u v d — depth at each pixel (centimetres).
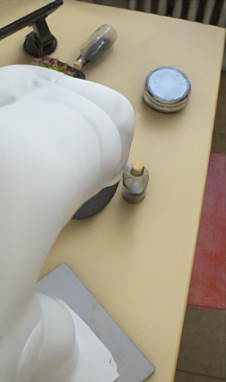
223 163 118.4
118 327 71.8
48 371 45.4
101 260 77.2
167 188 82.6
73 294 73.6
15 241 22.9
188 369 142.0
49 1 99.0
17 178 22.6
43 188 23.3
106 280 76.0
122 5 168.0
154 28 96.7
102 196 78.4
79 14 97.7
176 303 74.8
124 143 44.7
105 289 75.4
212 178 116.7
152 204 81.3
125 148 45.6
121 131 43.8
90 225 79.5
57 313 45.8
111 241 78.5
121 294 75.1
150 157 84.8
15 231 22.8
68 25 96.4
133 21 97.3
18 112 25.9
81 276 76.1
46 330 44.0
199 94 90.5
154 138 86.4
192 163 84.6
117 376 61.9
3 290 23.4
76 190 26.9
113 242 78.5
